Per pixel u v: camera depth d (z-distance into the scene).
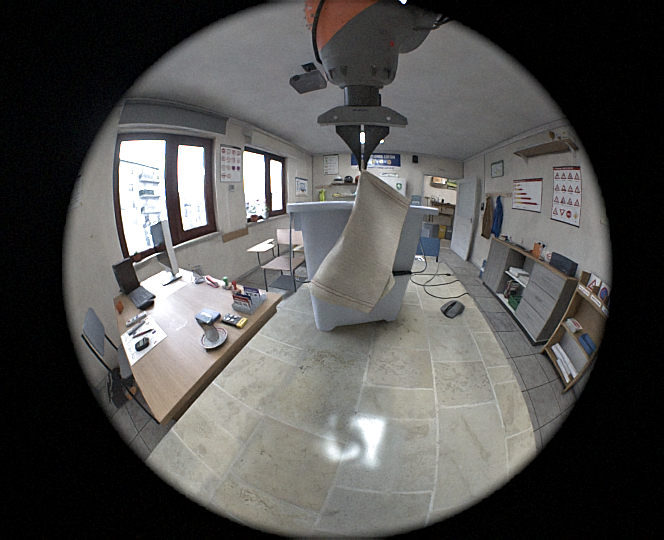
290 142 3.056
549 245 0.916
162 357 0.304
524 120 0.599
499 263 1.712
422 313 0.502
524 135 0.845
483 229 2.503
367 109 0.157
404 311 0.521
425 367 0.310
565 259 0.570
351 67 0.097
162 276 0.887
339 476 0.116
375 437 0.180
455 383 0.249
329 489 0.093
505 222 1.874
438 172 3.542
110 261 0.552
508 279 1.599
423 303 0.555
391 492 0.079
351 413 0.229
